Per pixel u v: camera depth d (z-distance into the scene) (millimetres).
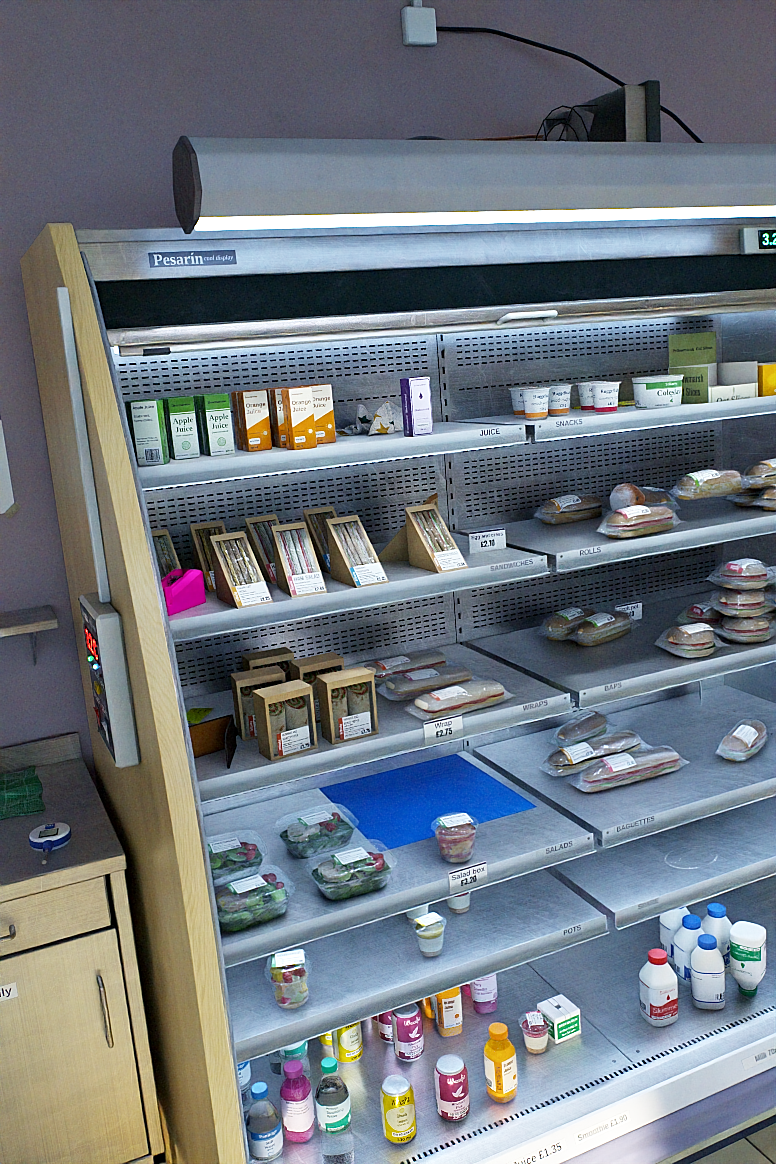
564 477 2626
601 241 2182
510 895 2243
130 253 1793
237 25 2400
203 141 1572
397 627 2498
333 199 1641
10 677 2431
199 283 1855
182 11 2345
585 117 2321
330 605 1937
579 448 2701
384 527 2439
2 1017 1934
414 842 2157
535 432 2130
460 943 2077
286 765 1882
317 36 2480
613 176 1837
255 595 1906
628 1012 2309
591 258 2176
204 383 2206
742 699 2836
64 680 2484
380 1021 2260
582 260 2170
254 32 2418
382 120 2582
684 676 2244
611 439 2667
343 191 1636
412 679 2174
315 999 1932
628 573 2761
